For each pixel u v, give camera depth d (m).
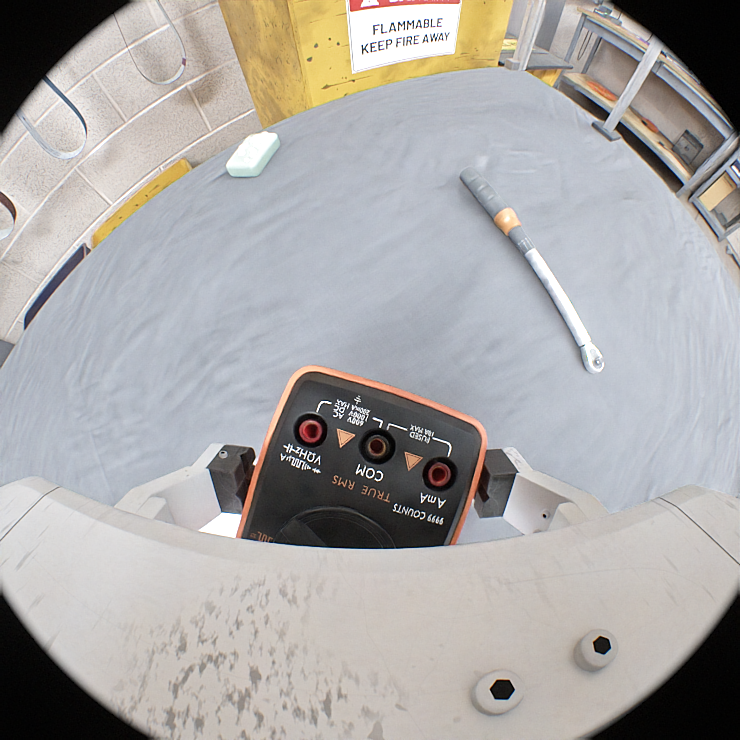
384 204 0.344
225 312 0.317
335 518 0.074
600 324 0.299
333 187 0.355
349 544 0.072
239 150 0.344
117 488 0.272
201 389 0.298
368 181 0.355
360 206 0.345
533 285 0.312
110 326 0.323
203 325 0.315
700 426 0.258
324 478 0.076
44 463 0.278
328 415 0.081
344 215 0.342
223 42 0.439
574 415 0.276
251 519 0.073
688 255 0.324
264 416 0.289
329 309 0.313
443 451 0.078
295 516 0.073
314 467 0.077
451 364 0.295
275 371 0.299
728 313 0.296
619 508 0.247
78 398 0.301
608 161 0.374
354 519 0.073
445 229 0.332
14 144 0.238
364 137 0.380
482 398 0.285
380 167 0.361
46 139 0.313
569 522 0.053
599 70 1.299
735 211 1.011
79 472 0.276
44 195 0.424
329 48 0.340
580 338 0.282
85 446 0.285
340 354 0.301
